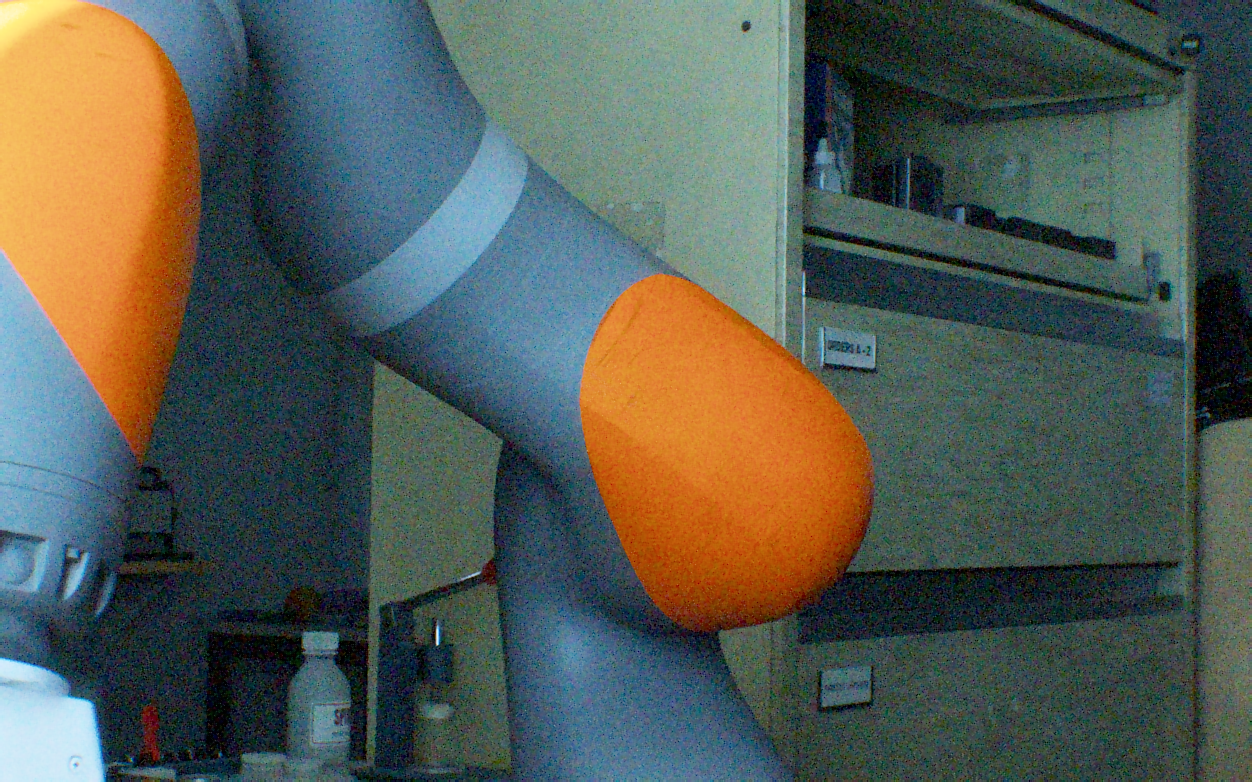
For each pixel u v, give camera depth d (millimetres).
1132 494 2410
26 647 667
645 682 1232
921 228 2104
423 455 2047
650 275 1149
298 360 5668
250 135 5538
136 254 673
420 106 1076
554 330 1118
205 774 1871
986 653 2116
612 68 1938
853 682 1905
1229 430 2629
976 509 2103
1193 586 2552
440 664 1924
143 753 1814
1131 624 2403
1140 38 2445
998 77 2517
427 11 1089
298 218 1093
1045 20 2250
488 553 1997
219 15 858
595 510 1155
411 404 2059
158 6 825
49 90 667
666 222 1897
